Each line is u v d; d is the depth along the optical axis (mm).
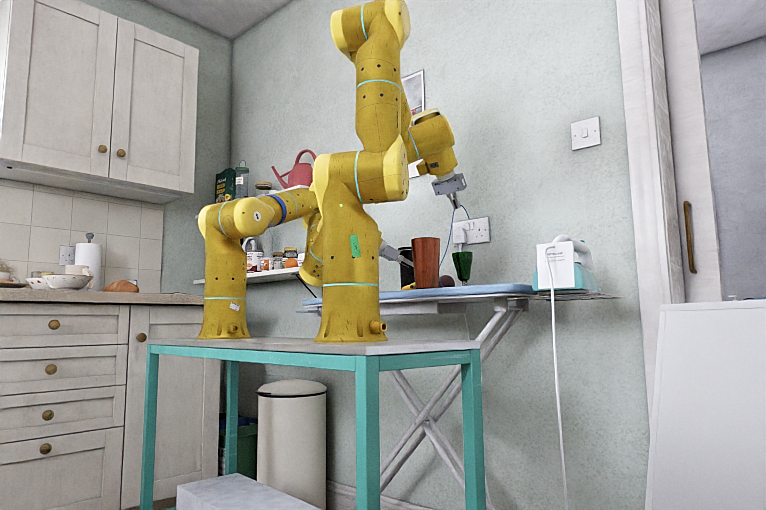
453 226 1896
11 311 1661
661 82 1549
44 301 1715
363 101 1171
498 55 1844
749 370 929
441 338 1898
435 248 1528
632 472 1435
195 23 2901
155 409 1648
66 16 2130
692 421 1005
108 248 2444
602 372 1512
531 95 1744
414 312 1597
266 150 2747
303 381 2147
